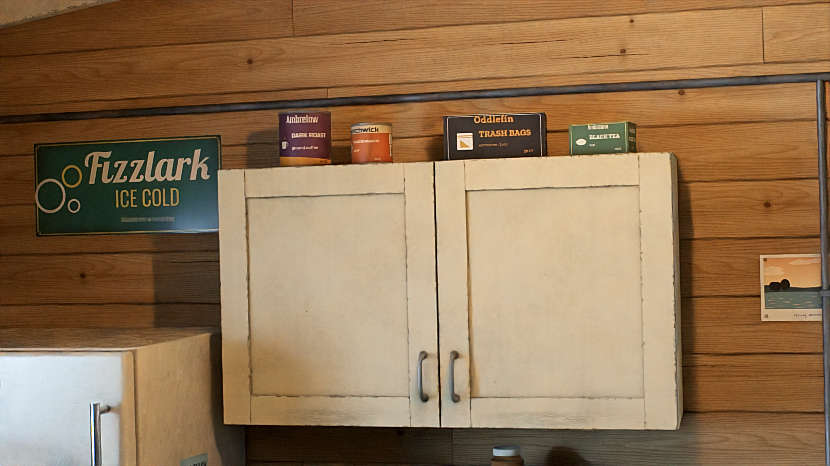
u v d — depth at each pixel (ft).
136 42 11.403
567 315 9.506
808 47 9.996
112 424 8.914
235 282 10.123
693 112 10.215
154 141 11.354
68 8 10.455
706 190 10.191
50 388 9.032
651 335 9.330
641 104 10.315
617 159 9.389
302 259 10.014
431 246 9.733
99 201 11.487
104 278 11.483
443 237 9.710
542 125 9.861
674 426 9.290
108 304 11.493
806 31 10.000
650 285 9.331
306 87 11.017
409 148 10.789
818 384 9.982
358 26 10.897
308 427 11.013
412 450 10.787
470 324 9.686
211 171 11.221
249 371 10.098
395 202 9.829
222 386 10.580
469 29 10.661
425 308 9.745
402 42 10.802
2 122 11.667
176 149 11.303
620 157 9.383
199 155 11.249
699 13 10.201
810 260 9.979
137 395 9.098
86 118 11.469
